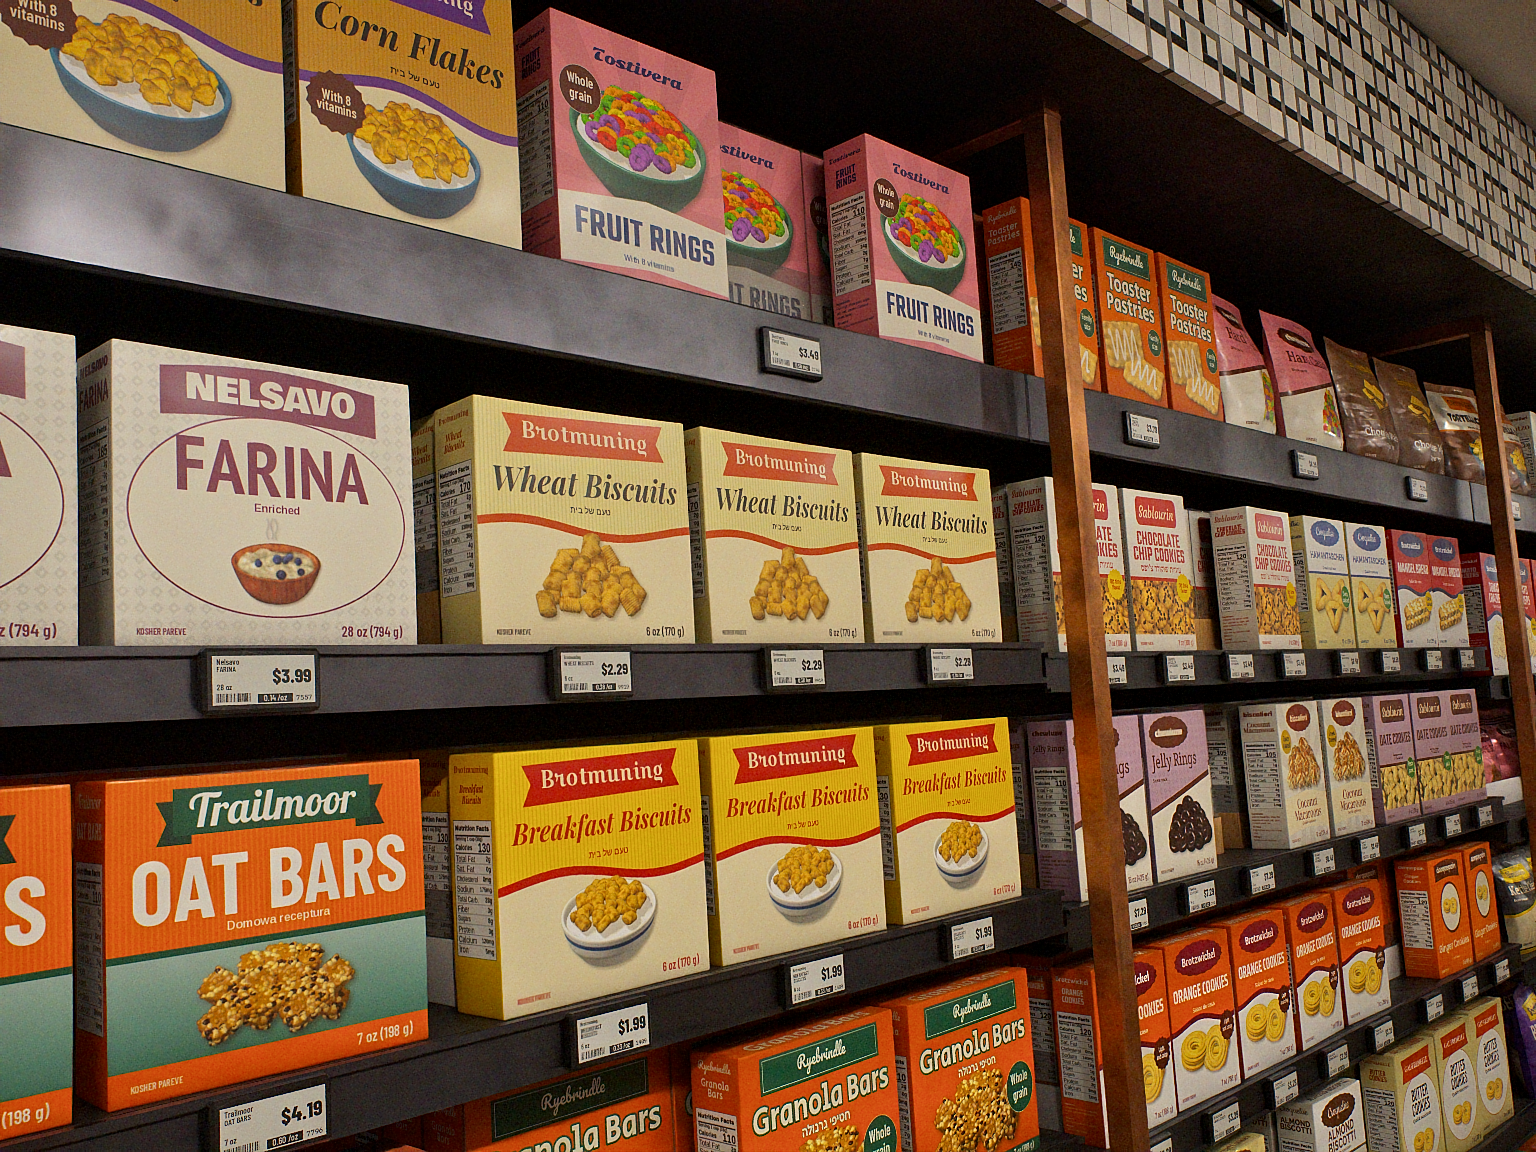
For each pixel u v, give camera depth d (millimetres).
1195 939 1482
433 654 840
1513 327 2445
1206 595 1736
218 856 741
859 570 1157
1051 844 1365
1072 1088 1347
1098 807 1256
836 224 1249
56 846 683
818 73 1317
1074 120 1460
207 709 726
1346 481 1901
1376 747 1911
